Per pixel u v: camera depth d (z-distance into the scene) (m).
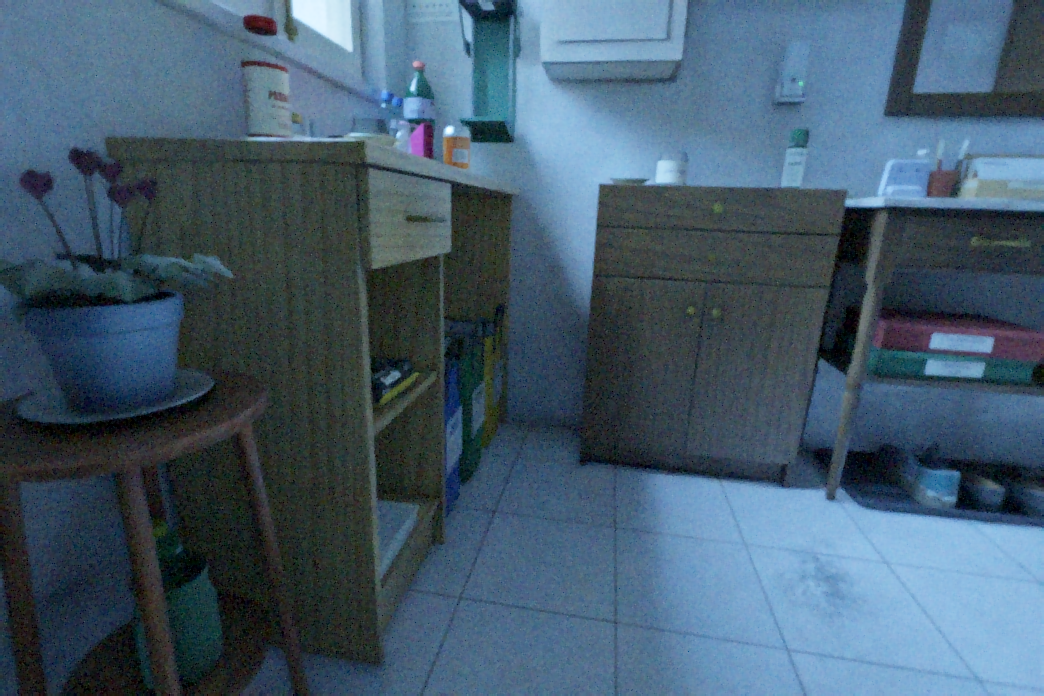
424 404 1.068
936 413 1.590
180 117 0.797
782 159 1.484
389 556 0.894
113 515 0.736
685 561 1.125
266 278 0.694
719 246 1.295
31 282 0.413
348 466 0.750
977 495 1.335
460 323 1.737
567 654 0.877
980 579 1.098
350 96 1.289
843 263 1.526
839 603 1.015
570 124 1.559
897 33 1.361
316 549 0.801
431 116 1.458
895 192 1.179
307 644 0.857
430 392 1.058
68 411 0.506
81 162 0.470
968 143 1.336
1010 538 1.247
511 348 1.778
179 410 0.550
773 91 1.444
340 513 0.775
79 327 0.472
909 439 1.624
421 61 1.587
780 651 0.898
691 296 1.339
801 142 1.376
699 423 1.423
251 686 0.800
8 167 0.577
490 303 1.716
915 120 1.403
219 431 0.514
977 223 1.152
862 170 1.456
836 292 1.550
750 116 1.470
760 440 1.406
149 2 0.731
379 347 1.052
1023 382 1.254
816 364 1.565
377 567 0.798
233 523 0.817
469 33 1.542
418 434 1.089
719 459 1.489
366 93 1.300
